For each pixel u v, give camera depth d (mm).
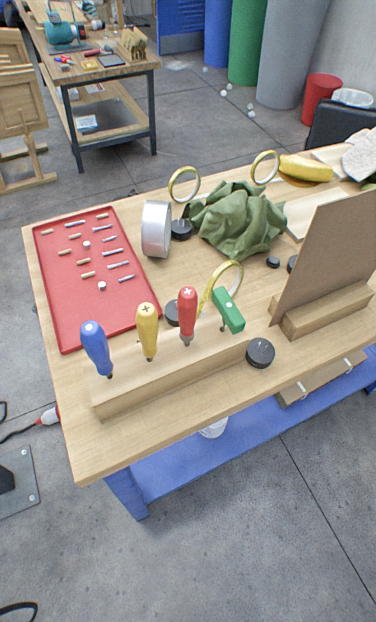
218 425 1061
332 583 1045
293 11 2473
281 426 1163
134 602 1008
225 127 2799
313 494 1199
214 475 1236
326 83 2762
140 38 2021
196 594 1023
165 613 995
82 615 992
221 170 2413
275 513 1163
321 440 1314
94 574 1047
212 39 3482
